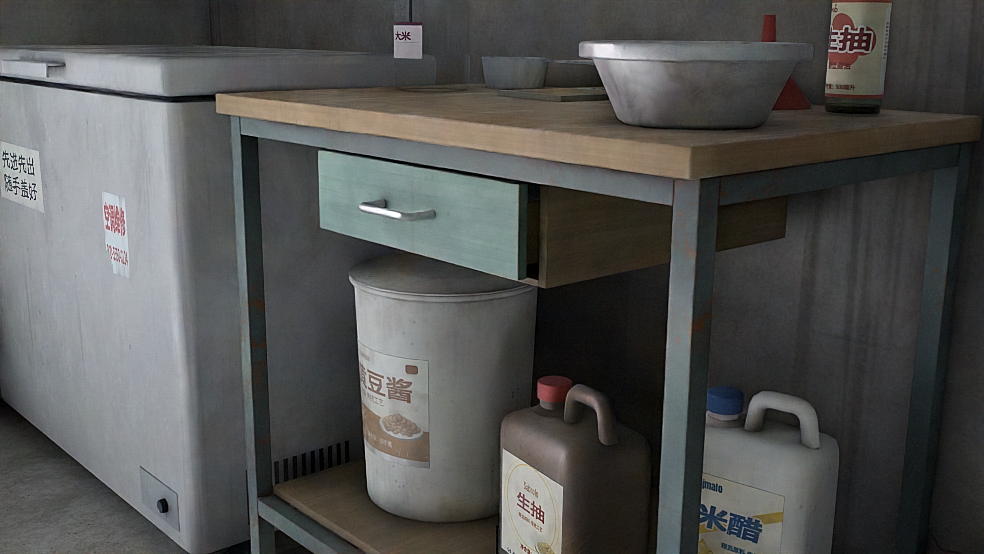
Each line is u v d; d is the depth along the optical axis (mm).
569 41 1778
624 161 978
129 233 1744
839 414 1490
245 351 1657
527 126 1087
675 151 931
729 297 1605
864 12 1217
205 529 1743
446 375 1526
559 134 1037
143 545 1867
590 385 1861
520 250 1143
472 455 1568
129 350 1819
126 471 1916
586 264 1195
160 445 1776
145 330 1753
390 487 1605
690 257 961
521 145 1080
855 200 1423
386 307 1526
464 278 1560
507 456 1403
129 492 1920
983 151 1285
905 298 1390
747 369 1599
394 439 1576
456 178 1202
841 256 1452
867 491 1475
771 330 1556
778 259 1529
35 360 2226
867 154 1114
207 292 1666
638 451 1320
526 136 1073
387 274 1586
